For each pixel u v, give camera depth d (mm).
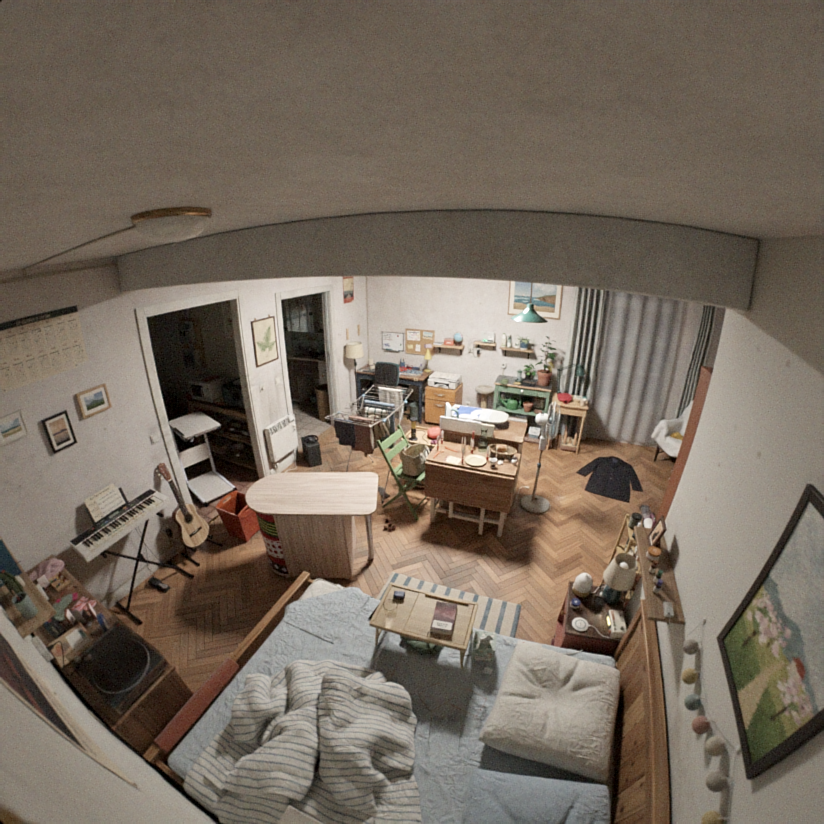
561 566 3029
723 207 678
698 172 485
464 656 1757
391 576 2957
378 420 3728
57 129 259
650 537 1606
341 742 1127
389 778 1132
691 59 197
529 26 203
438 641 1612
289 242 1608
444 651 1788
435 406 5564
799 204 480
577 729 1215
